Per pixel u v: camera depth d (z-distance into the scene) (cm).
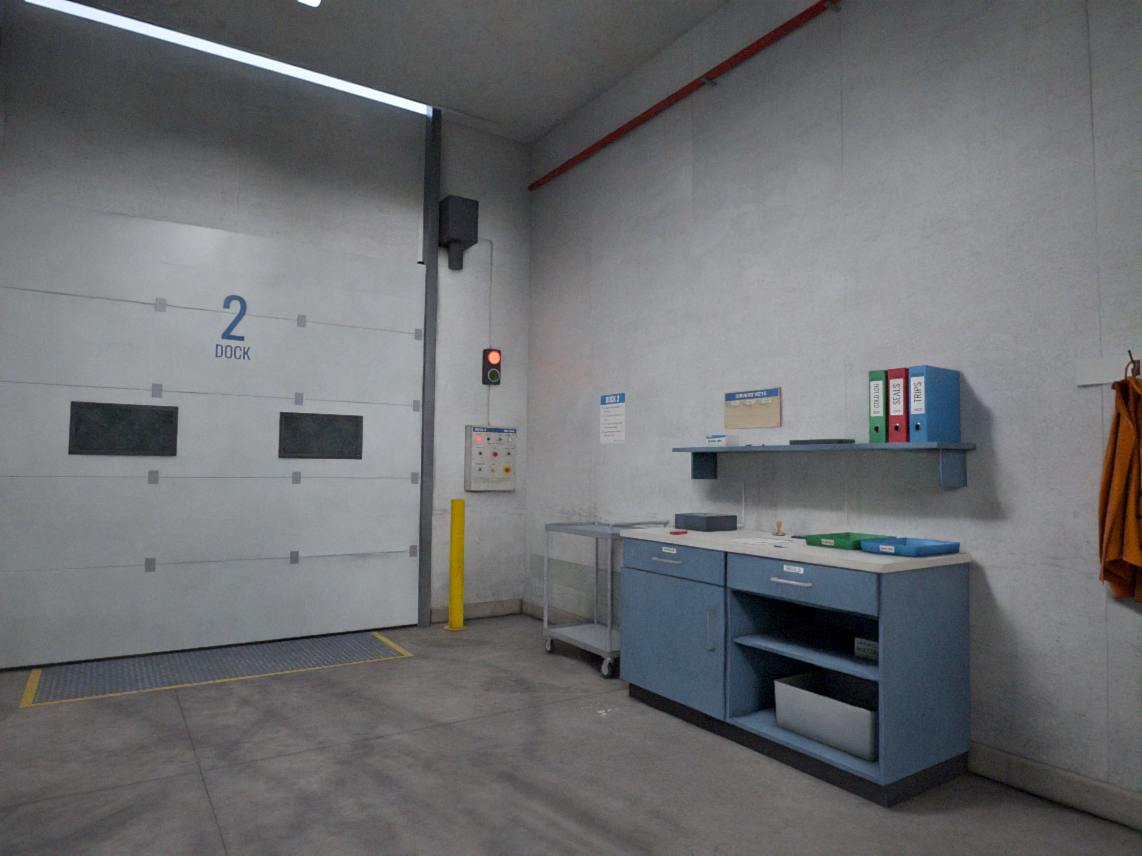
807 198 382.2
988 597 296.1
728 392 423.8
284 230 519.8
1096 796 255.8
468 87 542.4
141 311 459.4
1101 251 266.0
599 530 467.2
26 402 424.3
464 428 593.3
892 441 304.3
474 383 599.8
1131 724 252.0
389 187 564.9
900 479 331.6
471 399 597.7
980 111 305.9
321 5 444.8
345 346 531.5
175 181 481.5
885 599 264.9
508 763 301.8
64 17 448.8
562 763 302.6
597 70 516.9
